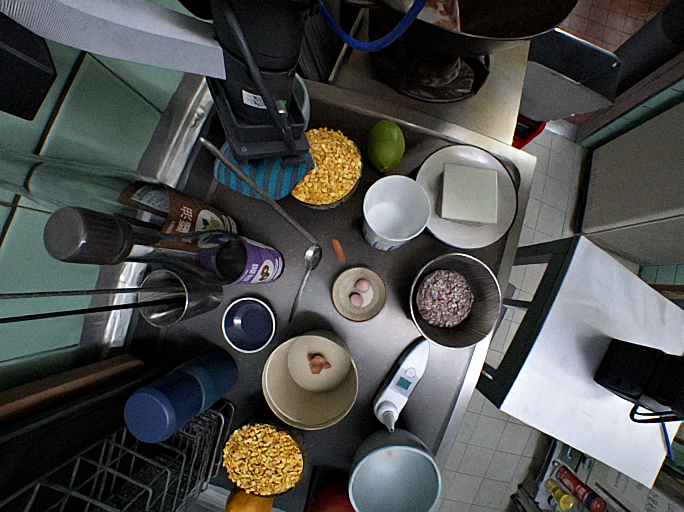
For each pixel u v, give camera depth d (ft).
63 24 0.242
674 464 2.464
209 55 0.351
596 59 2.021
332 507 0.750
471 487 3.387
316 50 1.133
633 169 2.619
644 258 3.208
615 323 1.027
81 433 0.521
